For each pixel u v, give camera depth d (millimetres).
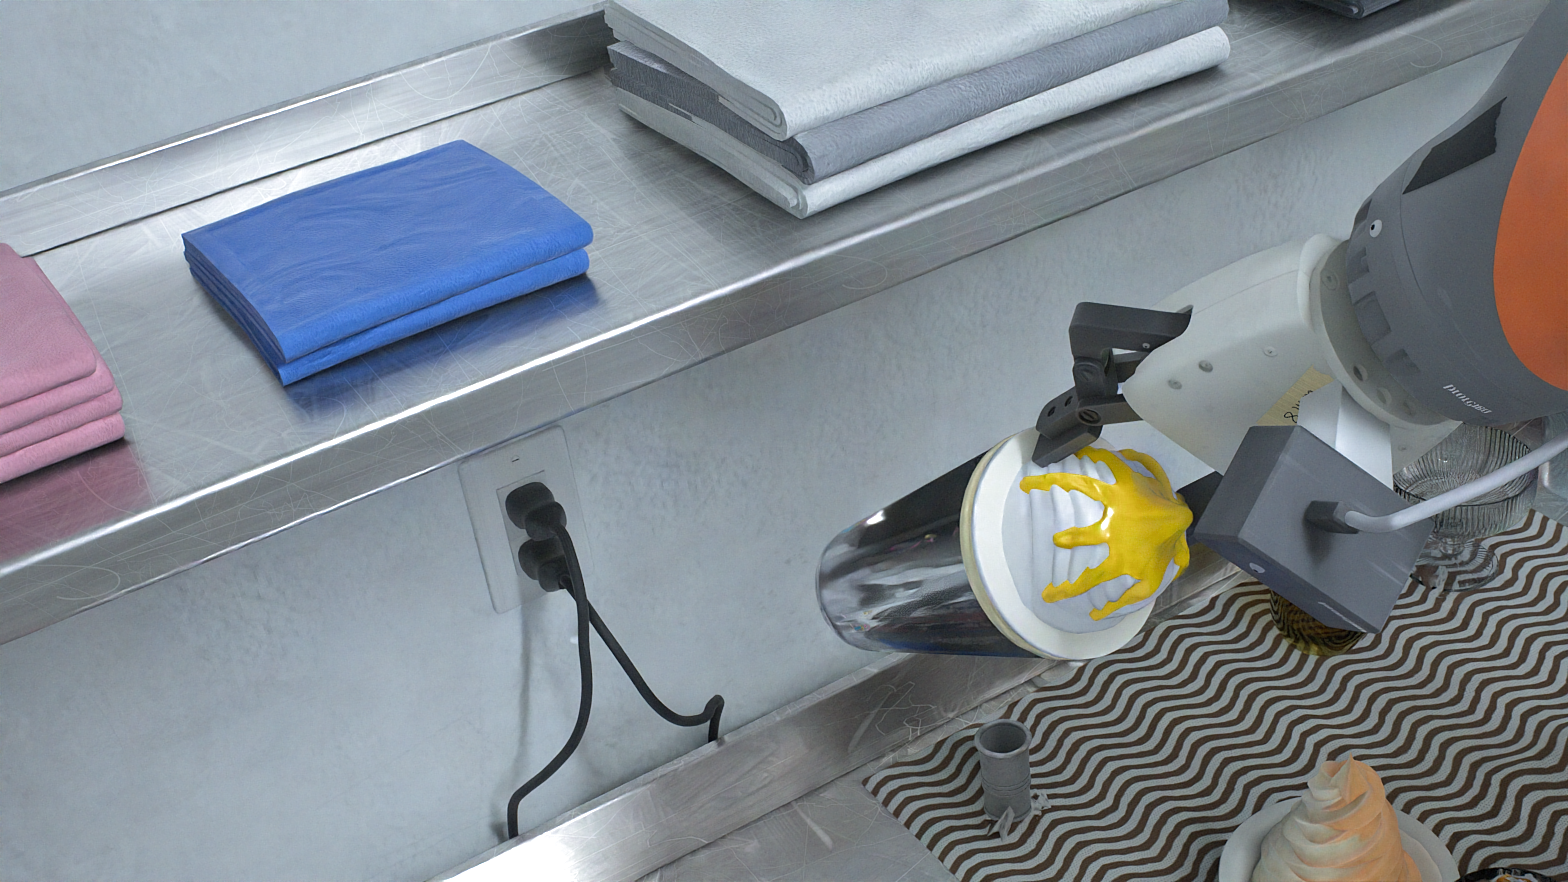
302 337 802
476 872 1247
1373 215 635
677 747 1359
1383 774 1327
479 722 1255
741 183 931
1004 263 1330
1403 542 649
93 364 762
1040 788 1358
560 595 1247
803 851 1335
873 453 1340
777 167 892
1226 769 1352
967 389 1362
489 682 1246
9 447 761
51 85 943
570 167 973
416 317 831
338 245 868
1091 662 1469
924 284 1300
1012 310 1353
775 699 1391
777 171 894
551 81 1076
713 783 1328
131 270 932
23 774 1094
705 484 1272
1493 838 1265
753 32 936
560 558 1186
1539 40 570
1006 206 908
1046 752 1389
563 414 825
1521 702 1372
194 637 1117
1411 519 597
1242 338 684
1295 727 1379
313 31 1003
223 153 992
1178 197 1393
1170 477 1520
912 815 1351
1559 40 558
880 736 1398
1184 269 1428
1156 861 1285
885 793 1373
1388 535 647
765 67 899
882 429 1335
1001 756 1295
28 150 950
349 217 893
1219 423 722
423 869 1283
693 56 937
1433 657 1426
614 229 904
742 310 851
